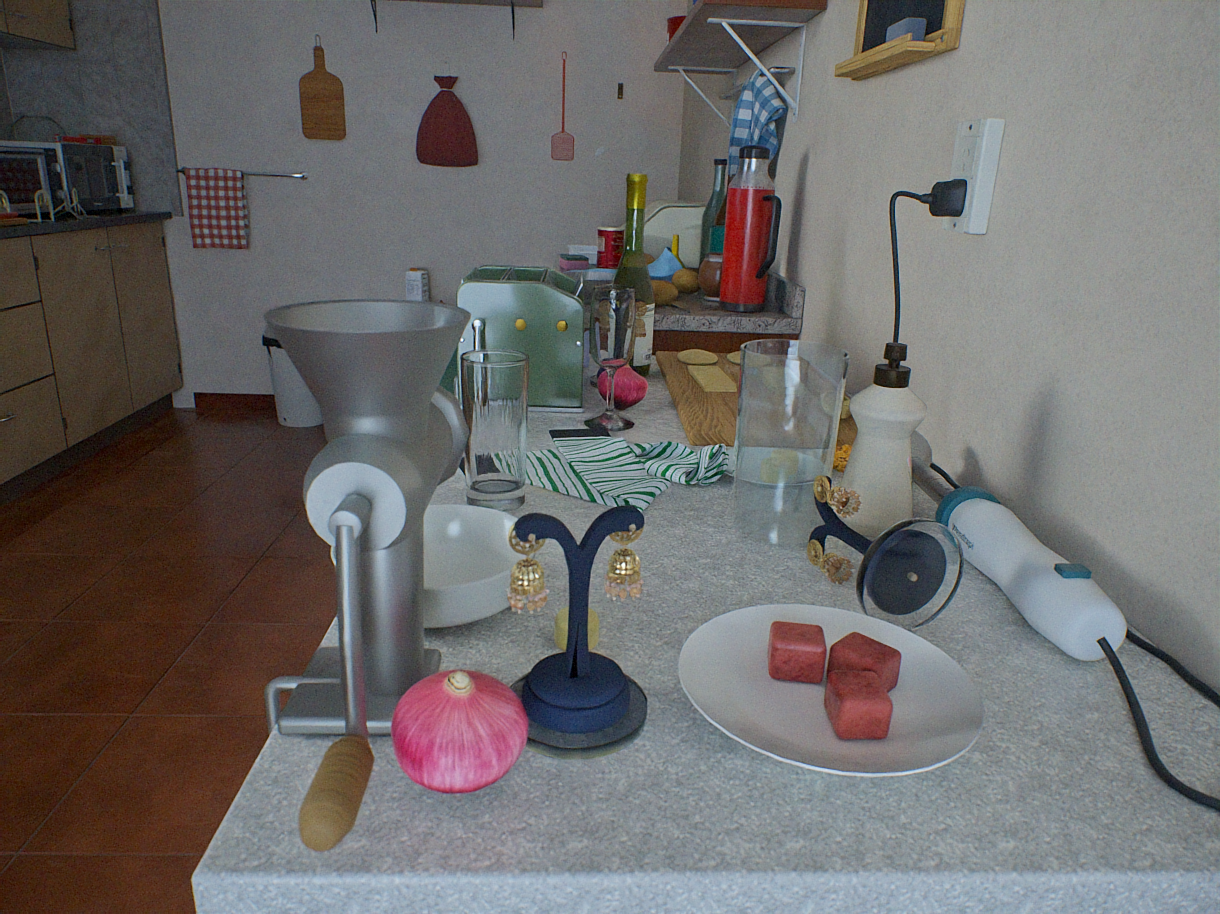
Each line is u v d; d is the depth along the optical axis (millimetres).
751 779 460
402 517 415
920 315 1060
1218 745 504
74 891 1339
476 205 3711
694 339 1625
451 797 438
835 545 761
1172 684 565
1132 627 638
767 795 449
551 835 416
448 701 423
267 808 426
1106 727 517
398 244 3751
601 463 930
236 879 386
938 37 985
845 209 1369
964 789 459
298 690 502
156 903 1323
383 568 470
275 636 2077
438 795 439
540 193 3705
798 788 455
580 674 497
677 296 1847
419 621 496
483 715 423
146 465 3185
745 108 1883
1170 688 561
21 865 1383
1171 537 607
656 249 2306
